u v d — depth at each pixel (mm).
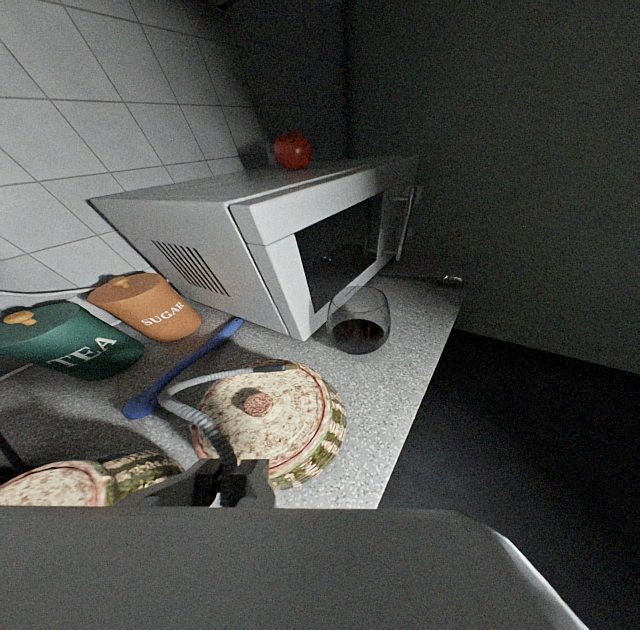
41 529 61
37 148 303
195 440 162
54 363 294
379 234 421
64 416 302
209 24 387
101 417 295
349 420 261
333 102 699
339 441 189
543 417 968
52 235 347
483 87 584
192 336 412
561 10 459
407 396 278
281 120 584
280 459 146
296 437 156
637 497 742
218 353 370
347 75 692
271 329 386
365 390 290
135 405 269
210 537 59
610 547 663
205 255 278
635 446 854
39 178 315
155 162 408
